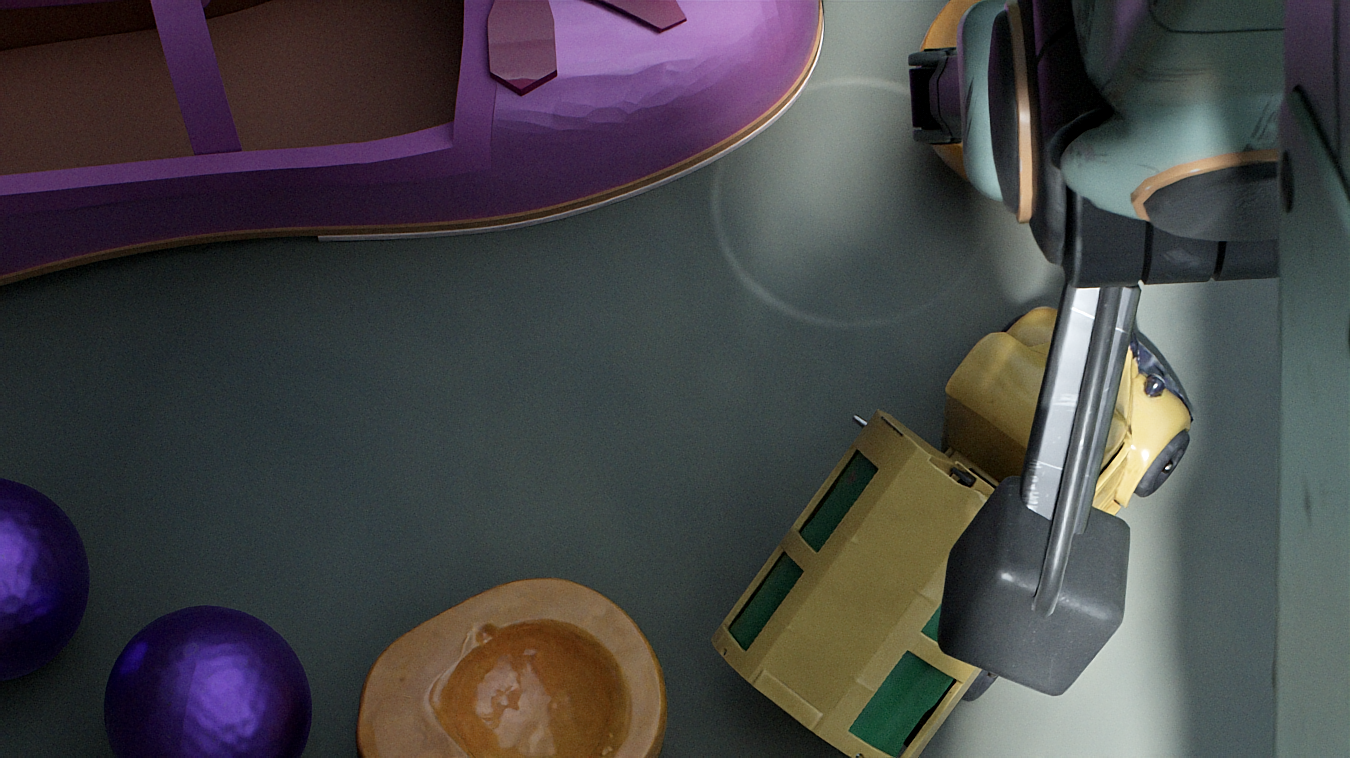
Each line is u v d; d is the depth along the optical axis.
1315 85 0.217
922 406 0.733
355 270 0.736
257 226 0.728
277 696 0.668
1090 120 0.383
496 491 0.721
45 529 0.676
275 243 0.737
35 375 0.724
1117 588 0.540
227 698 0.661
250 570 0.713
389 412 0.726
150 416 0.722
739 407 0.730
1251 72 0.356
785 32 0.738
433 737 0.675
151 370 0.726
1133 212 0.402
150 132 0.728
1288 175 0.224
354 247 0.737
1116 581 0.541
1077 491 0.520
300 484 0.719
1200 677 0.717
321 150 0.708
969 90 0.549
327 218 0.729
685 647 0.713
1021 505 0.541
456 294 0.735
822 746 0.708
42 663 0.687
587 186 0.735
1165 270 0.446
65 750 0.698
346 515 0.718
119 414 0.722
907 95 0.756
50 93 0.728
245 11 0.742
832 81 0.756
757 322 0.737
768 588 0.682
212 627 0.667
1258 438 0.735
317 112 0.736
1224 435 0.734
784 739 0.708
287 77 0.738
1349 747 0.218
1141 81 0.359
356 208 0.726
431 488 0.721
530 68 0.708
